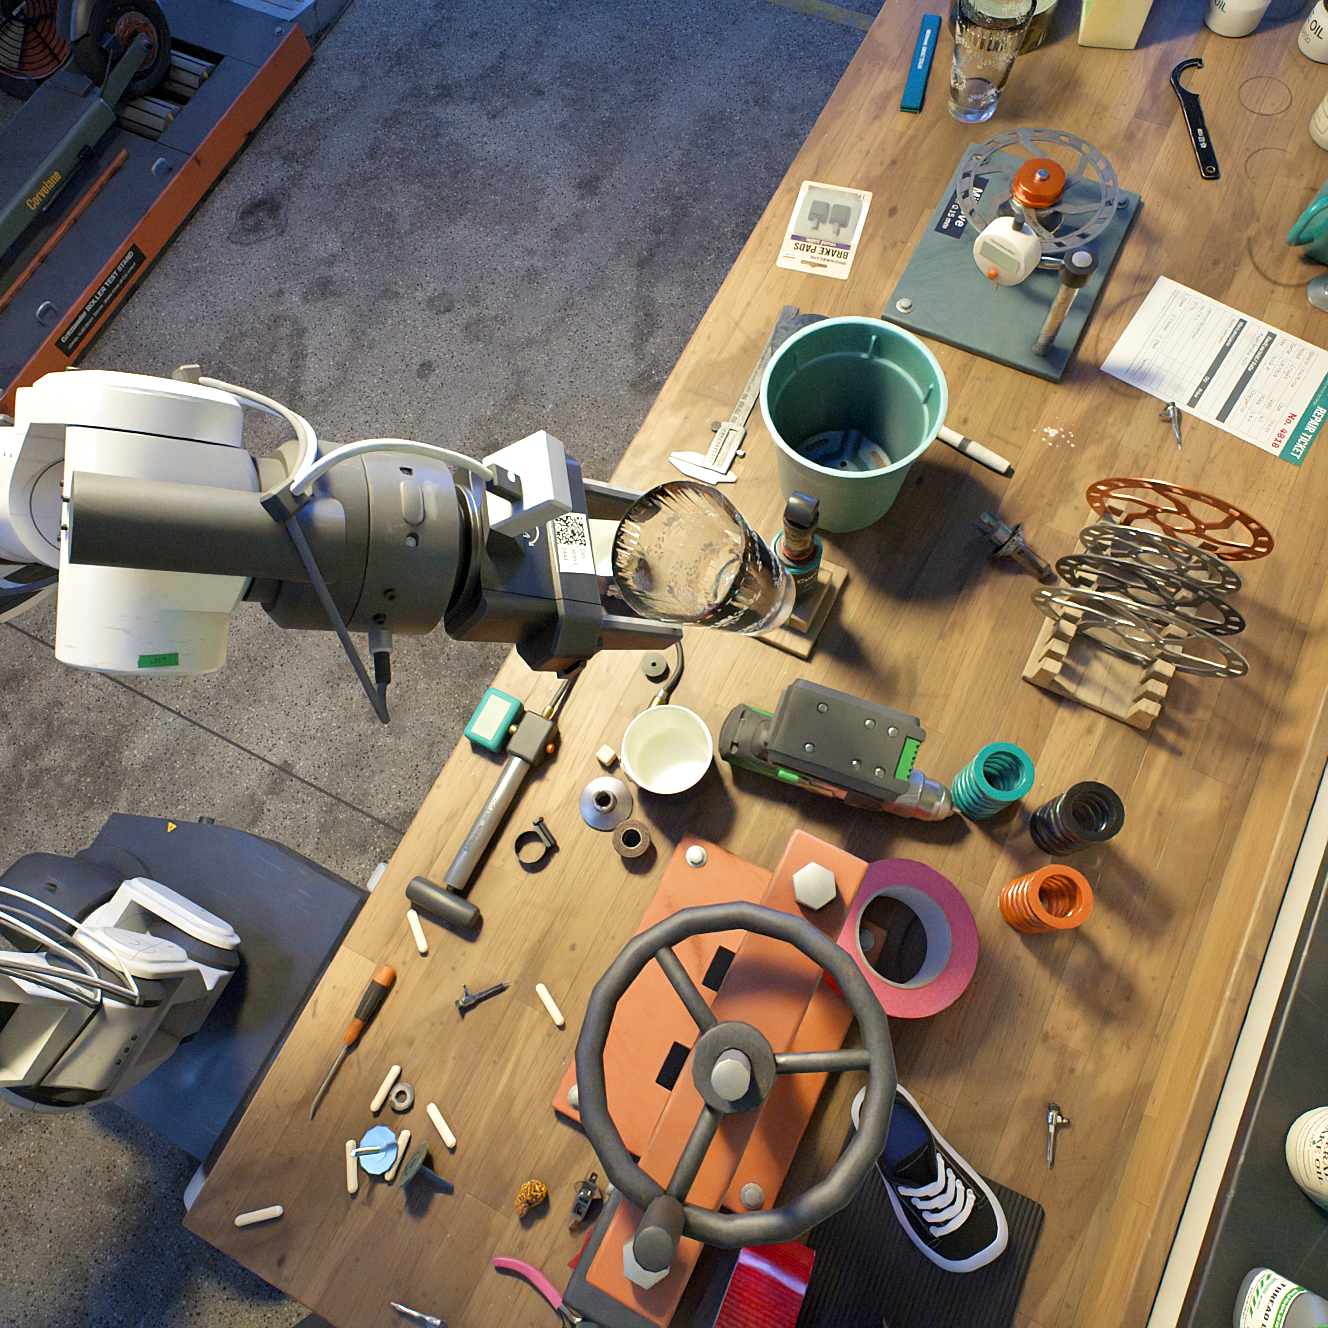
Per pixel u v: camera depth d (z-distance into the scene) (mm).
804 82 2358
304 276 2281
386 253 2285
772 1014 497
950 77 1176
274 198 2362
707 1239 441
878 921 875
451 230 2293
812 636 952
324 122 2429
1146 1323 705
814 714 705
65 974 1043
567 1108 830
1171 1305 684
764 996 500
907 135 1153
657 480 1032
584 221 2273
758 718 881
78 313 2185
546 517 433
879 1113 451
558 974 880
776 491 1018
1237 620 814
